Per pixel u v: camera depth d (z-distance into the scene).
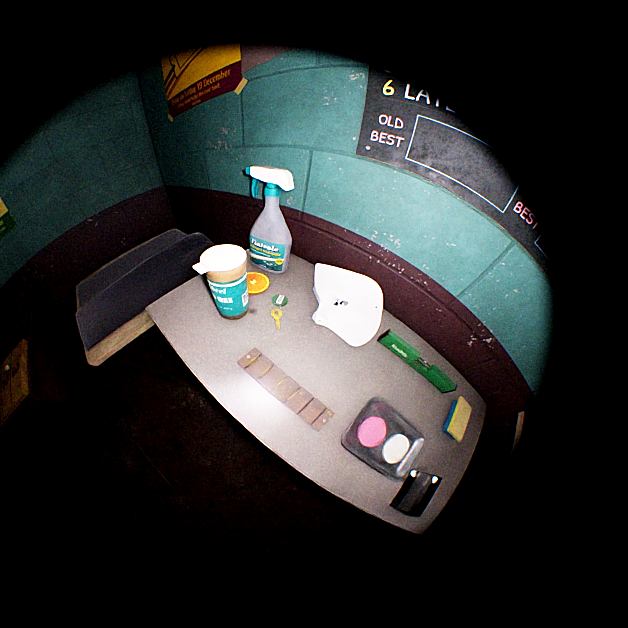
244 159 0.332
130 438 0.833
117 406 0.965
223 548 0.334
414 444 0.173
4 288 0.349
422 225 0.183
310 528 0.433
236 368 0.297
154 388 1.071
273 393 0.257
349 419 0.231
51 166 0.238
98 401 0.922
